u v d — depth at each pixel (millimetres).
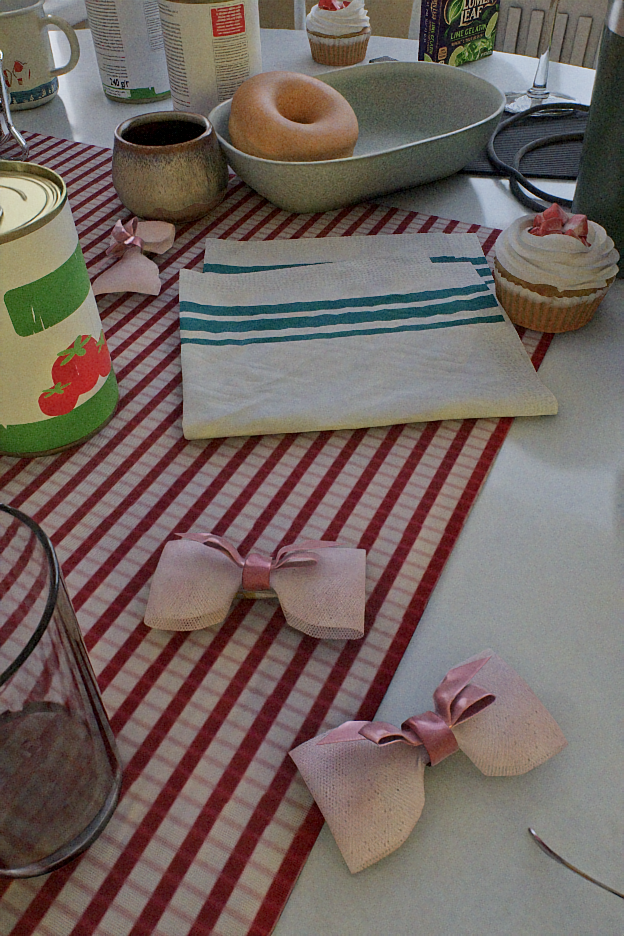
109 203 531
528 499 324
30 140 615
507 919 210
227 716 252
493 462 337
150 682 262
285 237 490
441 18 687
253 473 335
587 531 310
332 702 255
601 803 232
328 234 492
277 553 302
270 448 347
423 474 332
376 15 1426
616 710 254
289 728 249
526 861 221
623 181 404
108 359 354
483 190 539
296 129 495
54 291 299
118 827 228
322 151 500
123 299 441
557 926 209
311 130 498
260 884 216
